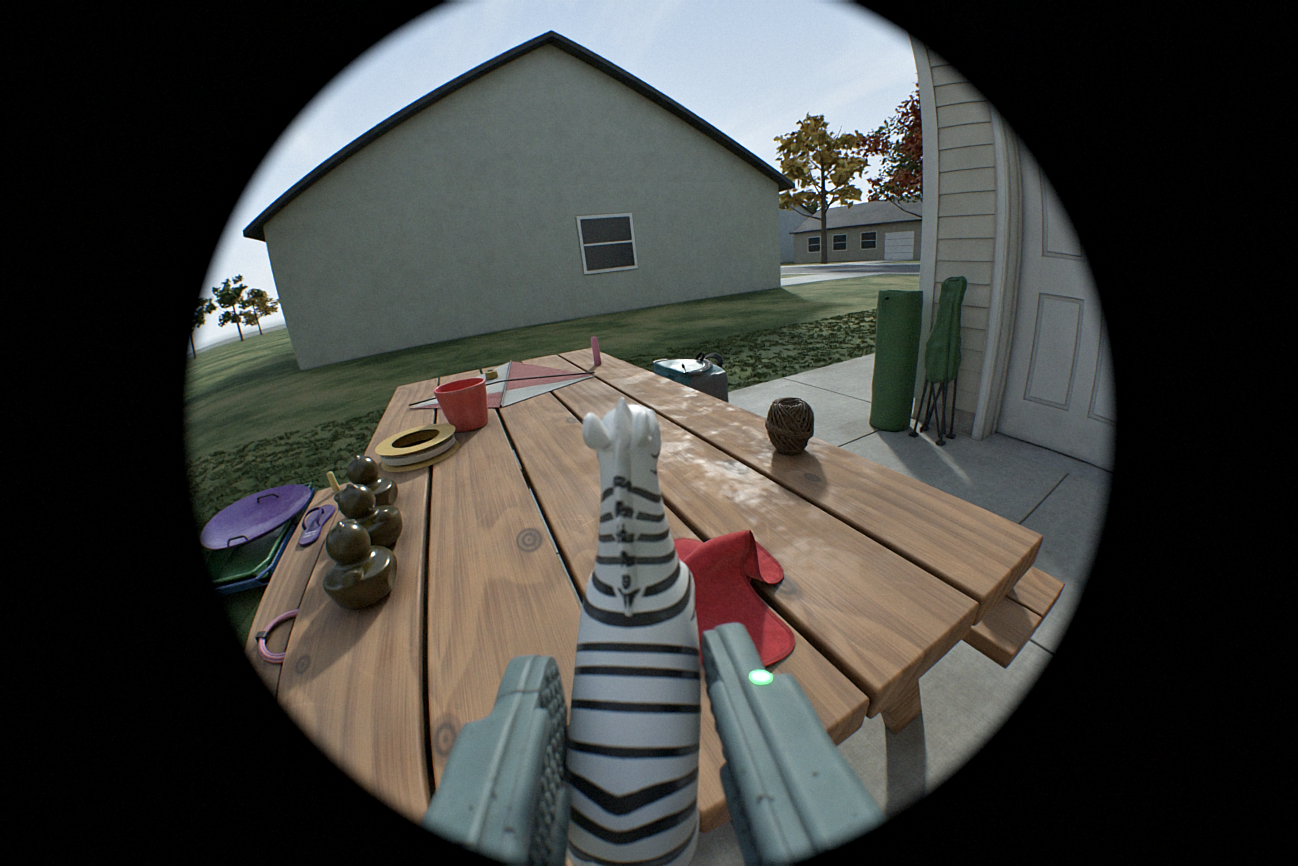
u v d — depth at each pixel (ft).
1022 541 1.192
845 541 1.345
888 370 7.120
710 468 1.932
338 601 1.174
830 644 0.984
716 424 2.437
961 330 6.613
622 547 0.313
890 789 2.277
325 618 1.204
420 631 1.166
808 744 0.193
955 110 5.462
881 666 0.900
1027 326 5.918
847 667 0.924
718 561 1.132
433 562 1.463
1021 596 2.042
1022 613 1.932
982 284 6.083
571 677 0.980
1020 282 5.833
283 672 0.977
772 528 1.461
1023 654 2.957
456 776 0.193
